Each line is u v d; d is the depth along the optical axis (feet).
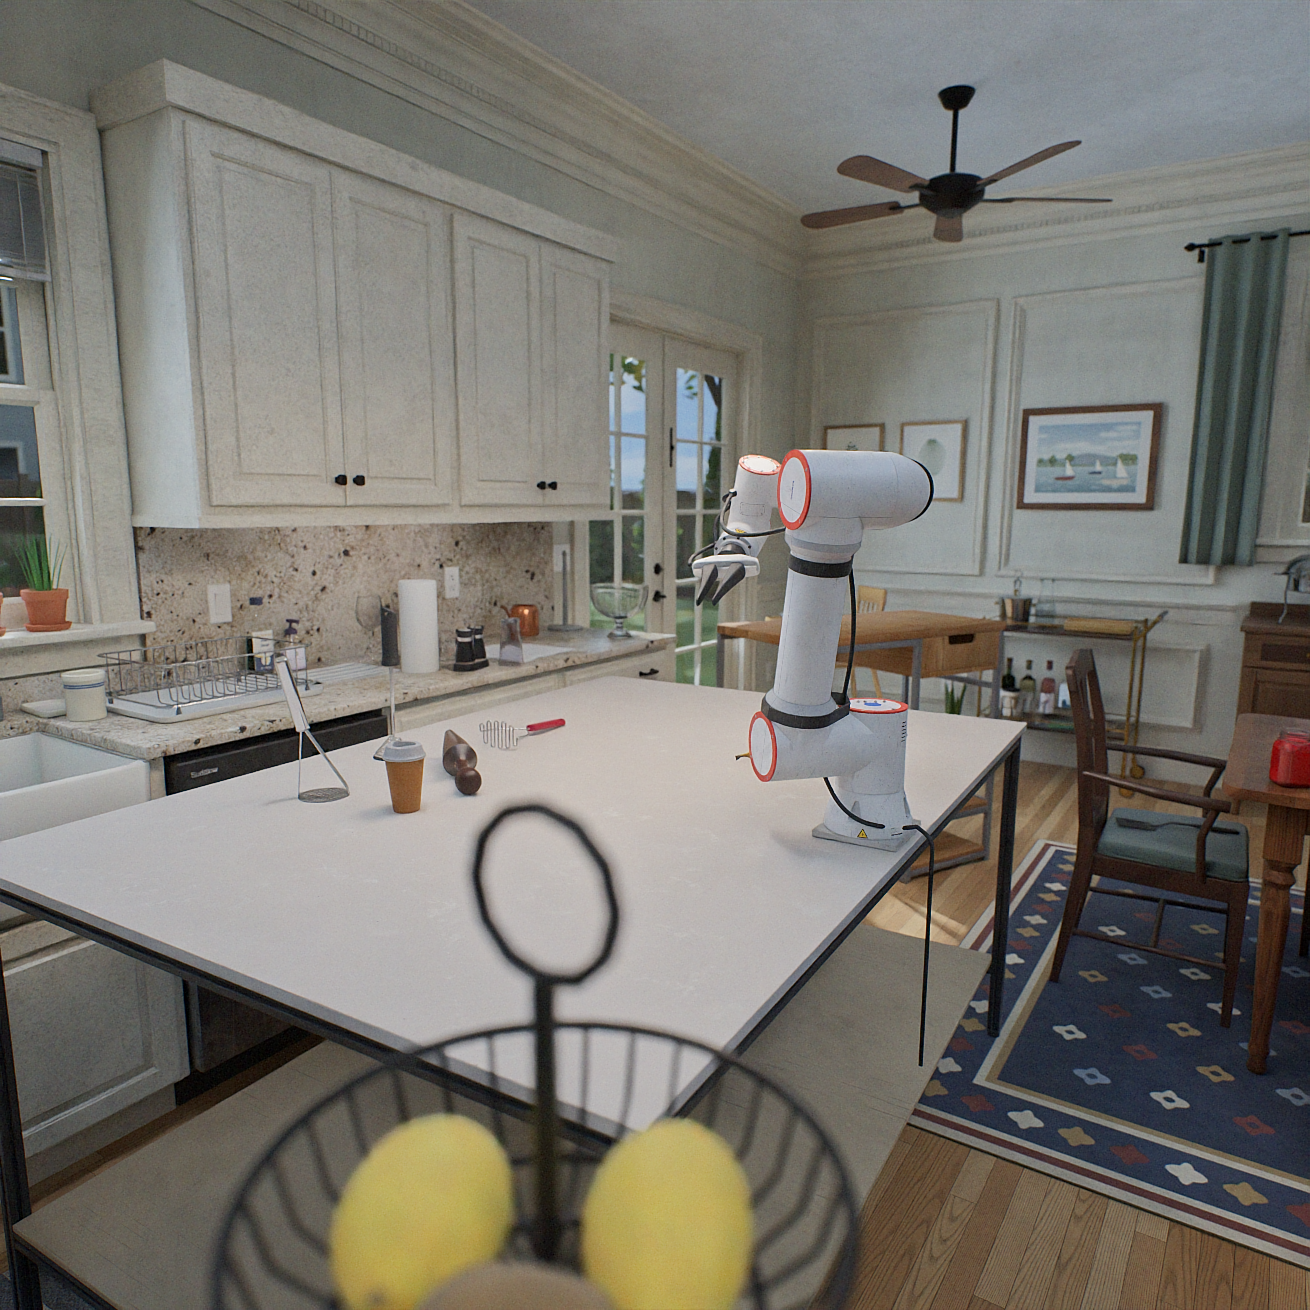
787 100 12.296
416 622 9.441
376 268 9.062
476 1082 3.195
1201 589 15.878
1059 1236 6.208
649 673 11.836
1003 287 16.920
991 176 11.301
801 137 13.536
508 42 10.657
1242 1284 5.831
